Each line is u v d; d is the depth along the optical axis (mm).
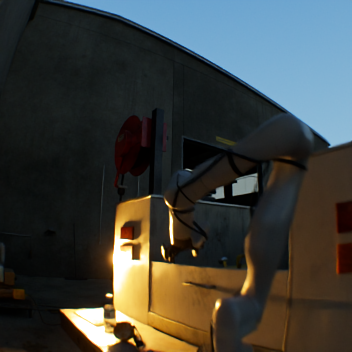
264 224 555
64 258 6717
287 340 775
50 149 7040
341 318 646
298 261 823
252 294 618
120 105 8573
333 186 768
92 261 7153
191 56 10891
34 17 7169
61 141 7265
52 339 2205
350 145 731
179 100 10050
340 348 613
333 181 771
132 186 8323
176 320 1265
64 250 6765
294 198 569
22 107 6708
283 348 784
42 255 6387
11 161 6339
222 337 571
